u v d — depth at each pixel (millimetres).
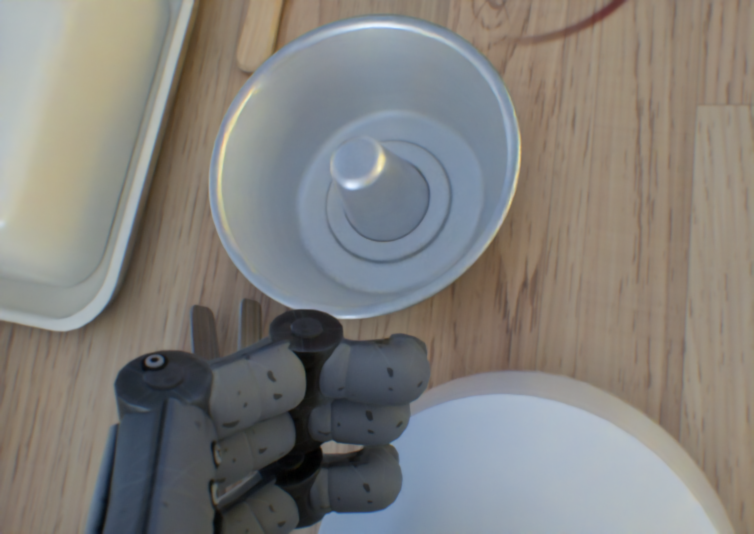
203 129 273
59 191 242
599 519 128
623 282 216
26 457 262
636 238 218
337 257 244
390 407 112
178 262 263
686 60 226
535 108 237
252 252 215
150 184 268
